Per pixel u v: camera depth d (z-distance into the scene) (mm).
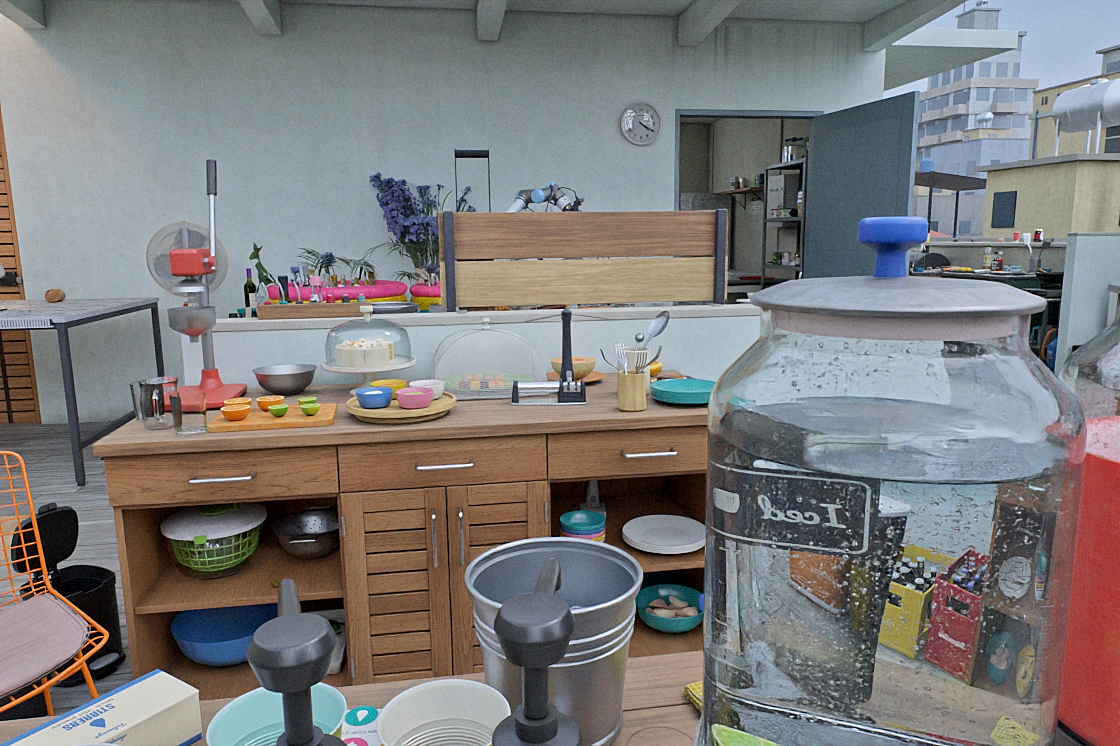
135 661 1823
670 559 2044
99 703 705
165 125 5081
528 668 314
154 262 4737
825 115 5640
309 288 4183
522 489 1887
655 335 2162
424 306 4535
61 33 4898
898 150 4919
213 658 1946
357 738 727
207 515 1979
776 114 5735
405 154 5353
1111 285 448
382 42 5211
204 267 2071
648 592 2272
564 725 328
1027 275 7303
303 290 4179
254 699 599
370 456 1813
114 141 5048
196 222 5209
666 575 2520
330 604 2357
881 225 370
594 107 5507
